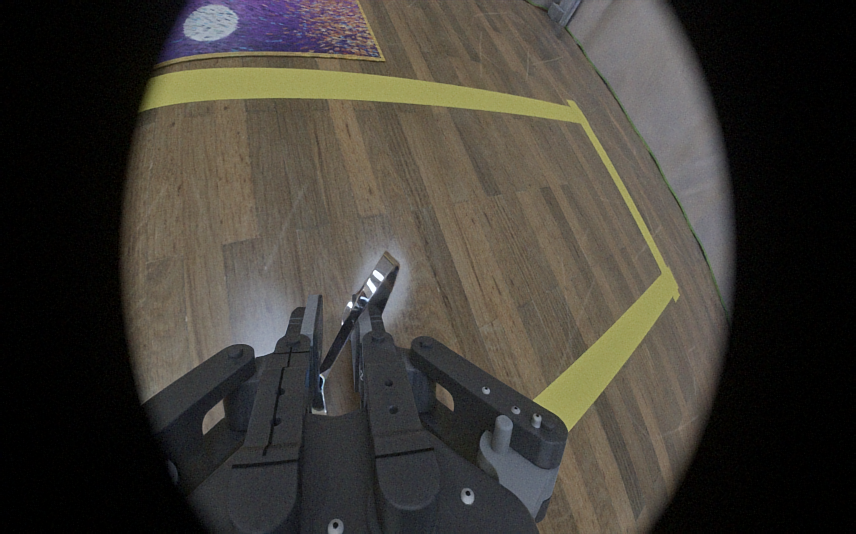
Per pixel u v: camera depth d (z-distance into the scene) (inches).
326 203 7.10
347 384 5.64
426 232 8.11
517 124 13.11
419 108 10.35
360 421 2.78
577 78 21.00
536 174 12.01
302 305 5.88
